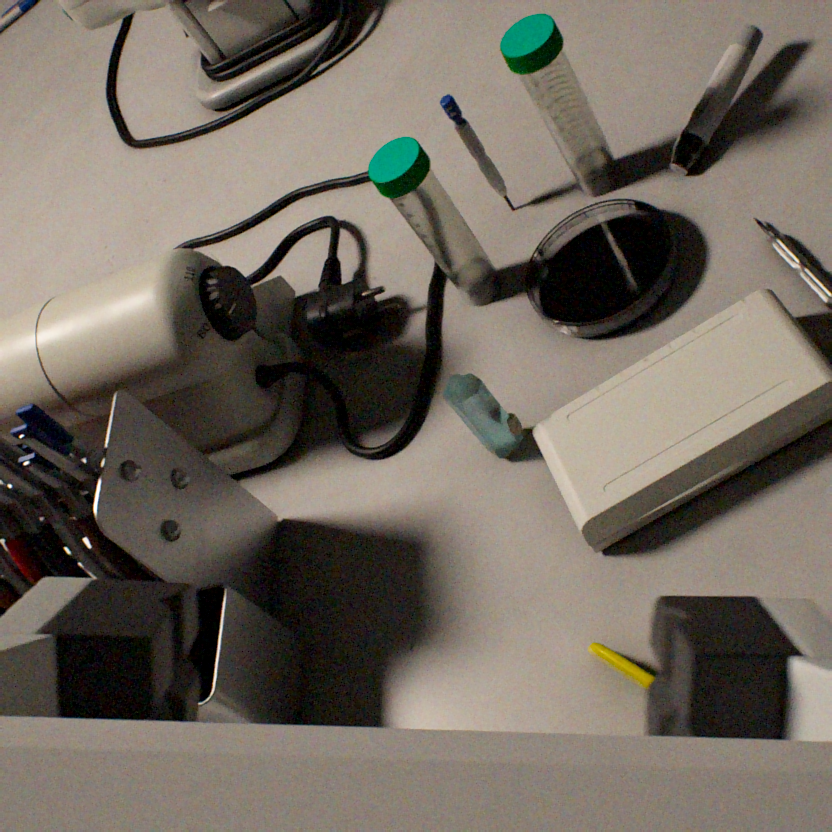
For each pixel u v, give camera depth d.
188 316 0.605
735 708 0.092
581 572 0.540
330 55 0.917
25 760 0.053
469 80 0.803
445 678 0.545
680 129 0.670
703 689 0.092
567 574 0.543
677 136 0.668
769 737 0.092
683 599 0.104
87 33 1.188
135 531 0.534
